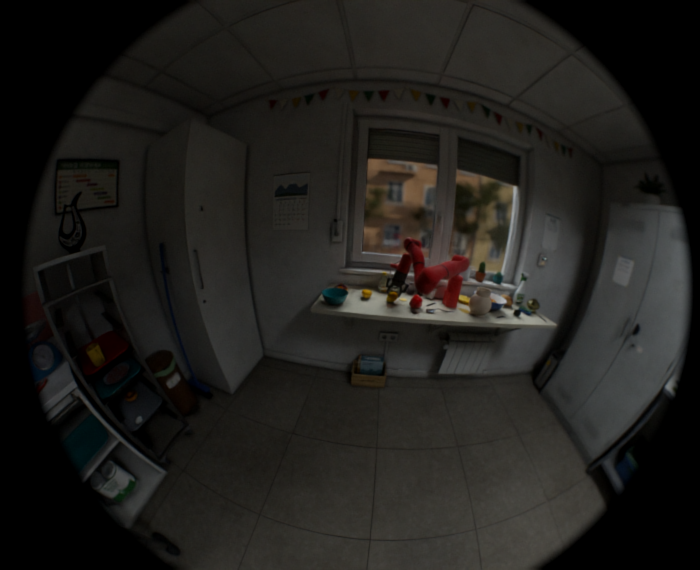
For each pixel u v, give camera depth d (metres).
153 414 0.733
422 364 1.552
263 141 1.046
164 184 0.653
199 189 0.763
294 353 1.684
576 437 0.536
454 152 1.019
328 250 1.298
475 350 1.302
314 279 1.388
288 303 1.492
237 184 1.076
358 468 0.805
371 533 0.419
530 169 0.899
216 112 0.923
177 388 0.831
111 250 0.526
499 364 1.472
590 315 0.759
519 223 1.109
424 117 0.920
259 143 1.053
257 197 1.211
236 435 0.879
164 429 0.679
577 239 0.935
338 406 1.274
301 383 1.467
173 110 0.590
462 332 1.395
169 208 0.704
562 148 0.686
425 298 1.186
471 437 0.937
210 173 0.804
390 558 0.275
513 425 0.932
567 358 0.928
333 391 1.419
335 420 1.148
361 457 0.879
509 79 0.442
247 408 1.117
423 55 0.501
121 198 0.514
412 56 0.528
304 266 1.362
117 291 0.598
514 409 1.075
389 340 1.478
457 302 1.055
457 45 0.355
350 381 1.543
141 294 0.798
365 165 1.130
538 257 1.081
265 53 0.462
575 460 0.400
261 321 1.603
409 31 0.342
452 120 0.872
